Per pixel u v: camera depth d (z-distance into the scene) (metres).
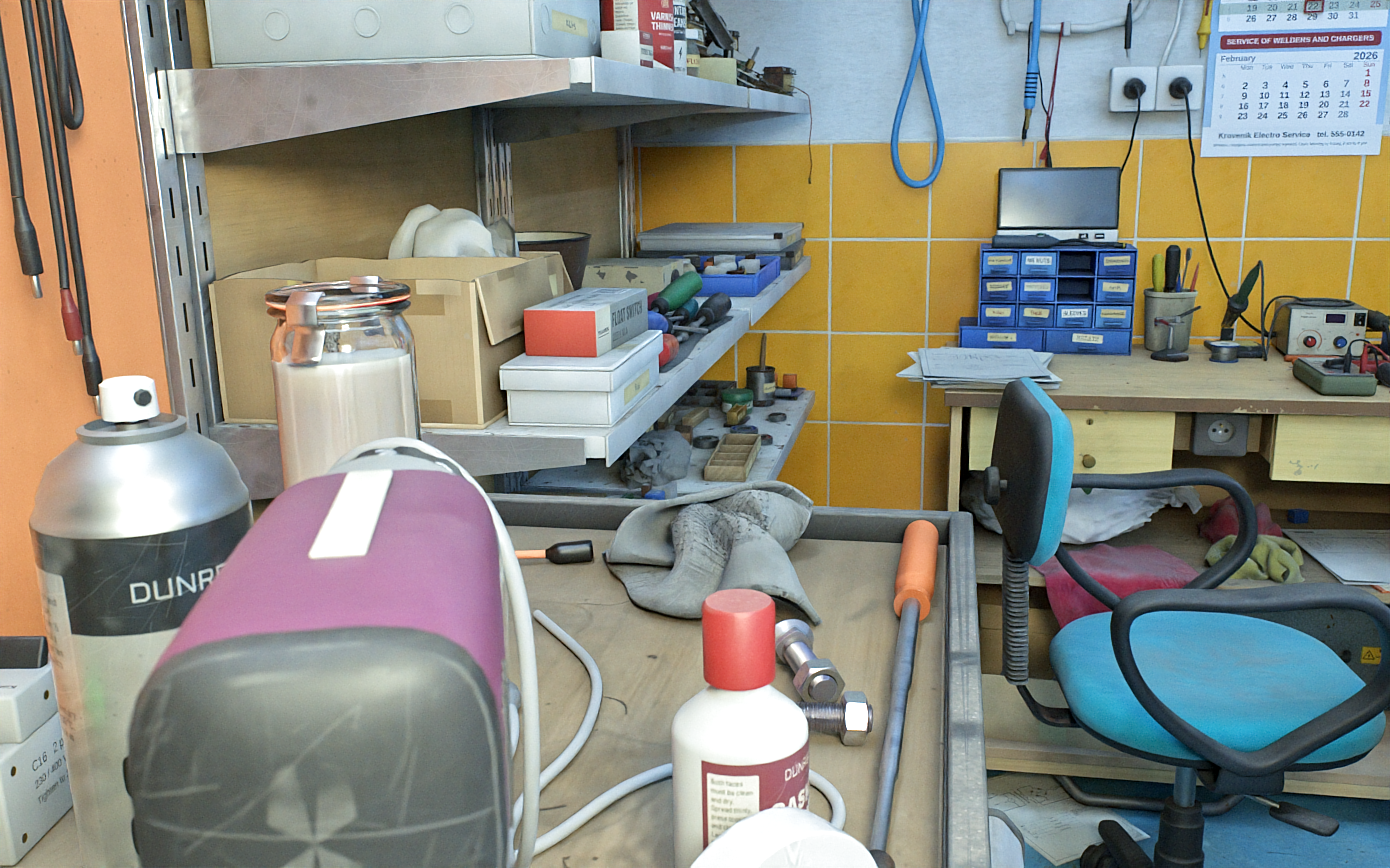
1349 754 1.509
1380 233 2.447
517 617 0.397
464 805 0.193
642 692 0.643
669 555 0.814
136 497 0.380
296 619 0.195
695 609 0.725
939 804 0.531
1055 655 1.765
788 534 0.825
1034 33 2.443
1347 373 2.016
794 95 2.601
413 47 1.029
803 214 2.650
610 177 2.510
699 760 0.419
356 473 0.280
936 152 2.568
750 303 1.890
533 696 0.401
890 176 2.597
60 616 0.387
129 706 0.390
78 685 0.391
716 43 2.157
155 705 0.184
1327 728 1.439
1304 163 2.443
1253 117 2.434
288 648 0.187
